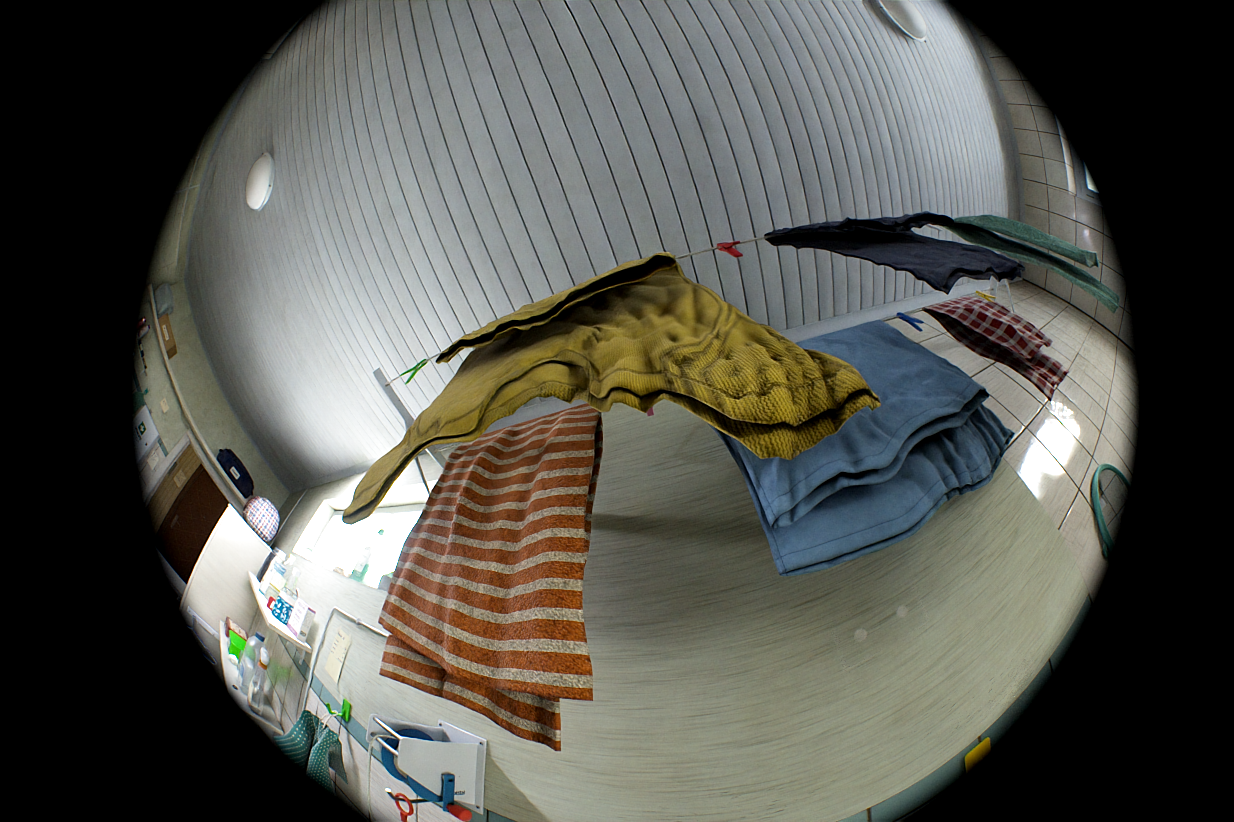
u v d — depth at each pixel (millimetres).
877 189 499
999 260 112
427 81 302
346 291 600
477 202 540
